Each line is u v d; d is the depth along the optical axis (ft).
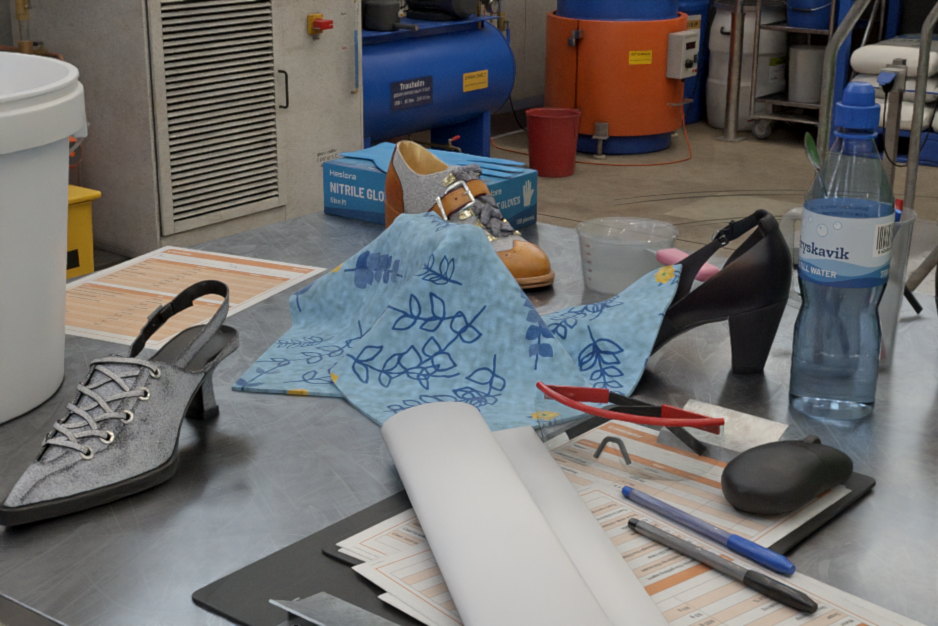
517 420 3.742
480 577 2.723
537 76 24.441
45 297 3.771
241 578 2.928
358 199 5.757
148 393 3.401
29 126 3.494
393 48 18.930
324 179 5.839
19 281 3.647
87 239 13.188
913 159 11.177
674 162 21.705
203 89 15.231
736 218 18.460
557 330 4.080
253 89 15.929
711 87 24.268
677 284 4.125
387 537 3.078
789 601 2.789
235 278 4.989
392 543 3.051
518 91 24.083
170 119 15.073
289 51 16.206
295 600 2.764
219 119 15.516
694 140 23.412
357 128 17.369
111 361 3.423
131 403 3.374
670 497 3.279
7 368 3.687
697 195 19.688
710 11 25.492
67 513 3.213
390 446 3.407
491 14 20.960
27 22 14.219
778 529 3.129
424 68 19.188
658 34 21.659
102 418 3.337
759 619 2.759
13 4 15.679
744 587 2.878
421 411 3.489
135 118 14.924
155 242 15.215
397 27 18.704
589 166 21.442
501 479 3.110
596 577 2.873
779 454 3.204
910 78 21.542
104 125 15.253
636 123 21.960
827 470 3.222
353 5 16.899
